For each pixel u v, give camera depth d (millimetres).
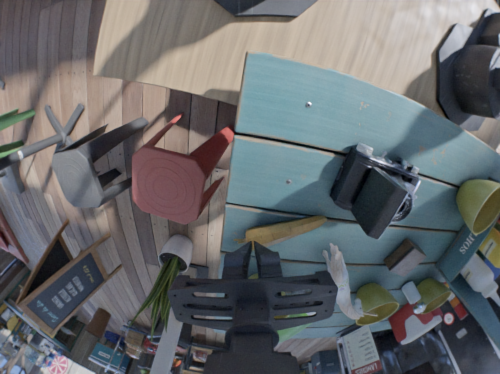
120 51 226
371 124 209
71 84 828
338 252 265
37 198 1271
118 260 1524
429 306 341
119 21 203
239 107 211
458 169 224
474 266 241
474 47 146
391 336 1047
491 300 833
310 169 242
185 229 1270
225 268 180
